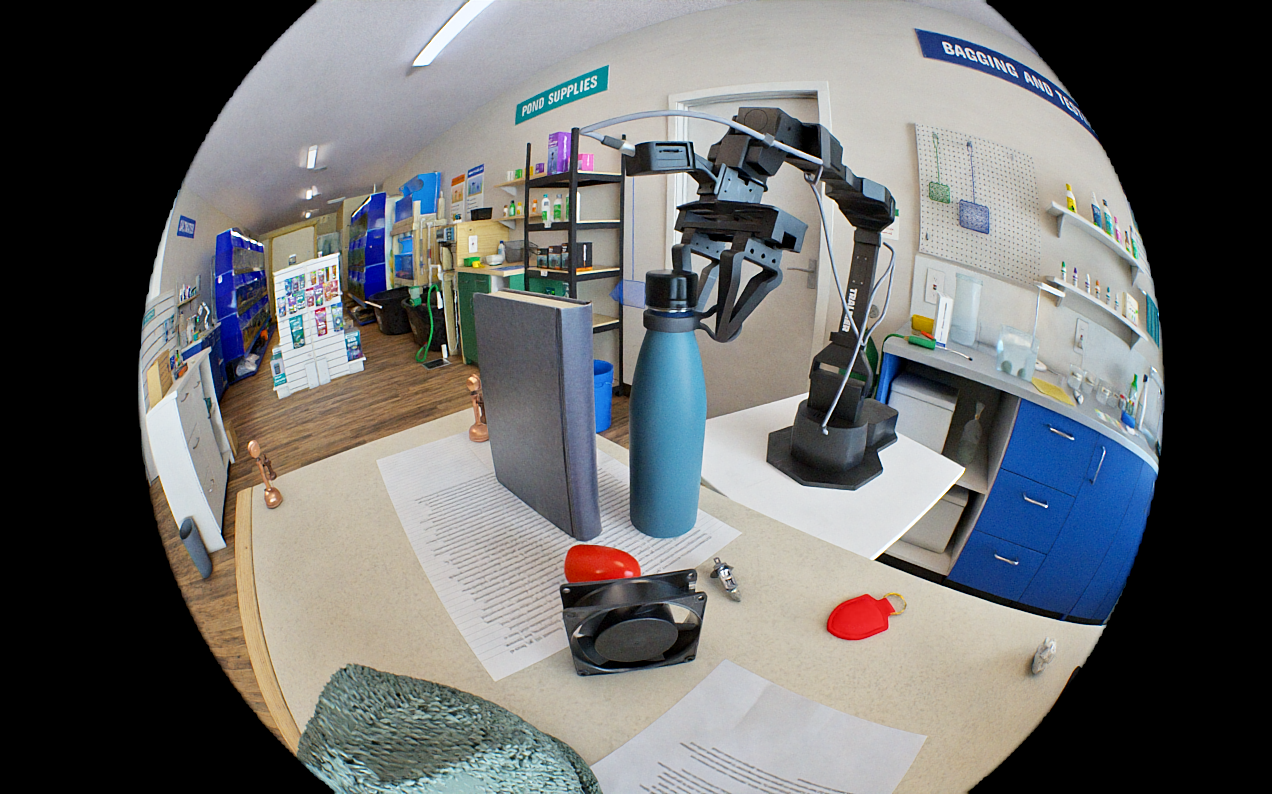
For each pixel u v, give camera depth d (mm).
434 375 3421
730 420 808
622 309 2864
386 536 384
